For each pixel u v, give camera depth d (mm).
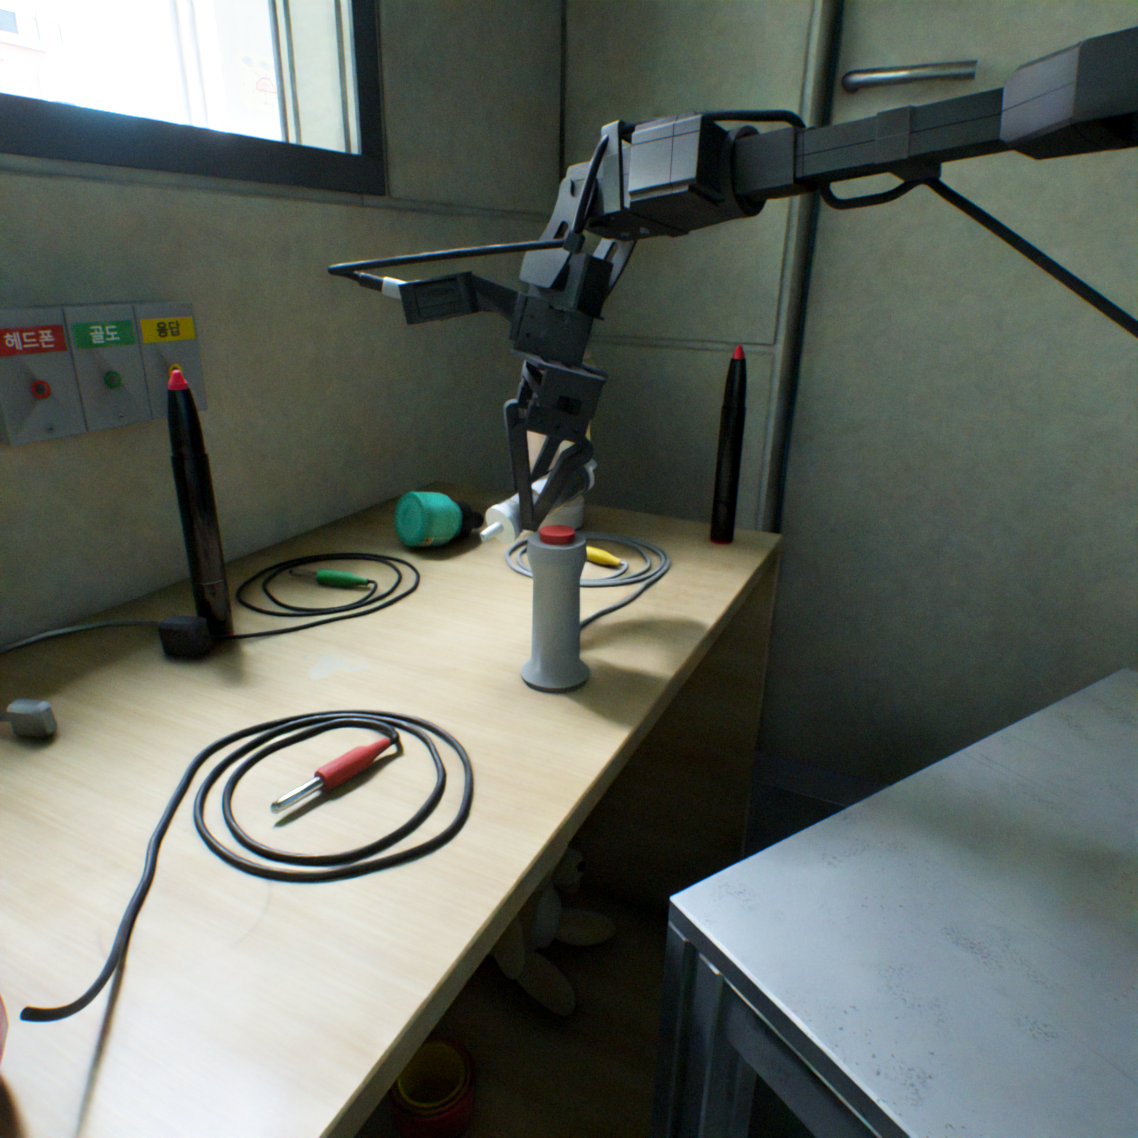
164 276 609
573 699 498
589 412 482
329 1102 259
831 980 362
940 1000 353
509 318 515
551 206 1114
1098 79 299
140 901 335
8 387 490
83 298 557
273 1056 273
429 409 943
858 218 1039
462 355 984
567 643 501
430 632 583
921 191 999
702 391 1133
